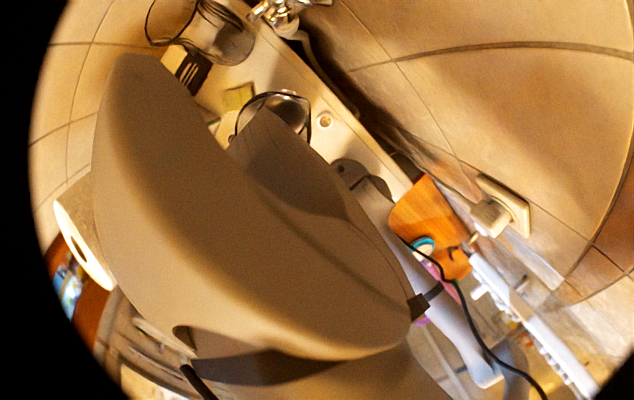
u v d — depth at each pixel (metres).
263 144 0.095
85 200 0.058
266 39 0.282
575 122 0.056
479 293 0.627
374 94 0.362
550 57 0.050
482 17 0.067
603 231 0.056
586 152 0.057
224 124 0.307
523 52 0.062
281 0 0.116
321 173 0.089
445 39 0.103
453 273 0.791
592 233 0.069
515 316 0.232
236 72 0.284
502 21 0.059
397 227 0.564
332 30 0.245
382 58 0.205
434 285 0.222
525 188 0.140
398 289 0.059
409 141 0.431
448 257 0.715
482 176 0.210
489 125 0.134
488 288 0.349
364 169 0.399
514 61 0.071
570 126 0.061
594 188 0.058
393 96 0.284
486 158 0.177
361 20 0.164
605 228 0.054
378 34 0.164
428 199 0.560
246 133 0.104
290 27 0.188
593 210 0.064
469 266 0.821
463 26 0.082
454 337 0.174
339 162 0.383
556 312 0.220
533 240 0.184
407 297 0.059
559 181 0.090
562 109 0.061
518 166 0.132
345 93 0.652
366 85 0.355
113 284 0.064
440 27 0.097
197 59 0.231
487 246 0.541
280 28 0.181
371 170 0.418
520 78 0.076
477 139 0.168
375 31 0.164
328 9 0.192
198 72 0.238
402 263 0.244
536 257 0.202
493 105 0.113
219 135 0.310
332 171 0.097
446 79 0.140
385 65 0.216
